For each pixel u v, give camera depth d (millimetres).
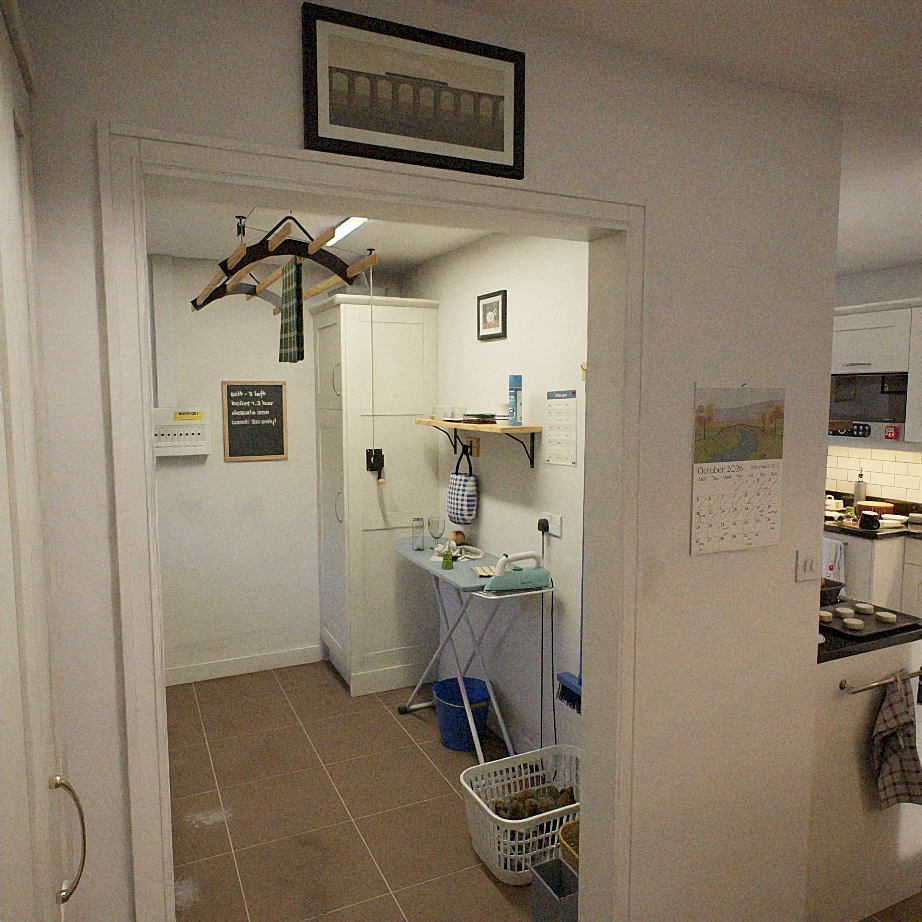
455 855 2569
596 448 1700
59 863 1062
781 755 1949
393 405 3857
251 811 2841
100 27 1119
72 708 1187
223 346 4031
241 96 1216
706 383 1711
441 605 3429
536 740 3156
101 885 1231
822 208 1833
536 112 1458
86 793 1208
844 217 3028
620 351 1603
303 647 4384
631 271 1575
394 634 3984
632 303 1588
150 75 1155
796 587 1916
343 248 3666
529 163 1462
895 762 2107
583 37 1485
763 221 1750
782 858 1988
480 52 1375
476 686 3503
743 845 1915
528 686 3199
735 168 1697
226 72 1203
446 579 3025
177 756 3271
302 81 1257
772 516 1843
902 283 4226
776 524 1852
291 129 1256
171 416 3859
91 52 1117
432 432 3969
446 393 3872
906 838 2318
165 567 4002
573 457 2795
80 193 1127
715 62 1599
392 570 3945
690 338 1684
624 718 1683
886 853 2279
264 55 1226
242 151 1210
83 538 1172
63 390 1141
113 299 1144
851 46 1526
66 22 1100
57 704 1074
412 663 4041
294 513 4287
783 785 1963
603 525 1688
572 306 2761
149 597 1212
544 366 2963
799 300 1826
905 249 3715
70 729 1189
